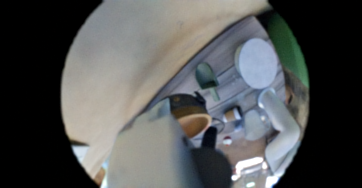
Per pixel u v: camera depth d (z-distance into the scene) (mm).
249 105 324
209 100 400
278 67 161
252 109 326
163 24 51
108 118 100
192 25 83
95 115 53
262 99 257
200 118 171
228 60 273
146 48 68
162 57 121
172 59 172
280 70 159
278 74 175
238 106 333
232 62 270
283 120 93
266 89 238
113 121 137
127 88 104
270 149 101
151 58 96
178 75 390
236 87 314
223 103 378
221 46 254
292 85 282
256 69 175
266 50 124
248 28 159
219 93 361
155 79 205
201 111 111
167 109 80
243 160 2072
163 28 57
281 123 98
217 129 471
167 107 84
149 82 182
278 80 187
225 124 441
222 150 1934
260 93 267
